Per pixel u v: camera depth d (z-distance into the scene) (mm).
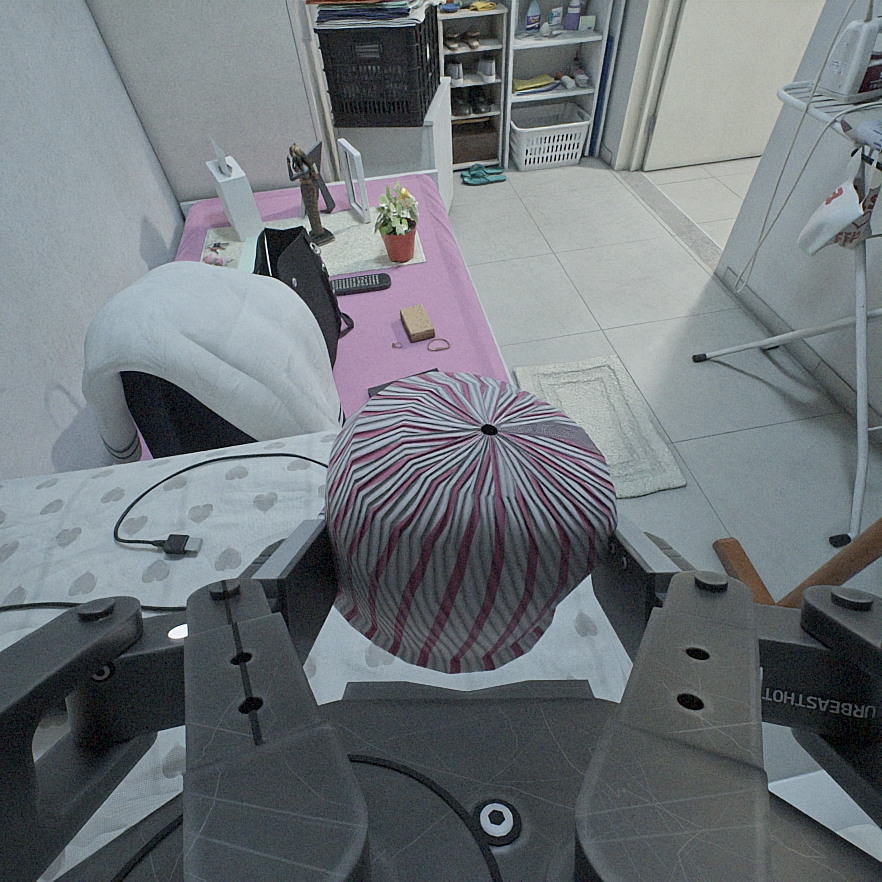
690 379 1813
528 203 2737
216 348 602
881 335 1527
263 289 701
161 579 420
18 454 890
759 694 50
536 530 96
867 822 363
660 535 1421
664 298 2130
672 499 1495
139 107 1623
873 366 1569
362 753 52
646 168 2893
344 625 399
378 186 1826
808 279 1750
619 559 107
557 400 1765
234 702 51
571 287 2214
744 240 2018
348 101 1885
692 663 55
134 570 426
